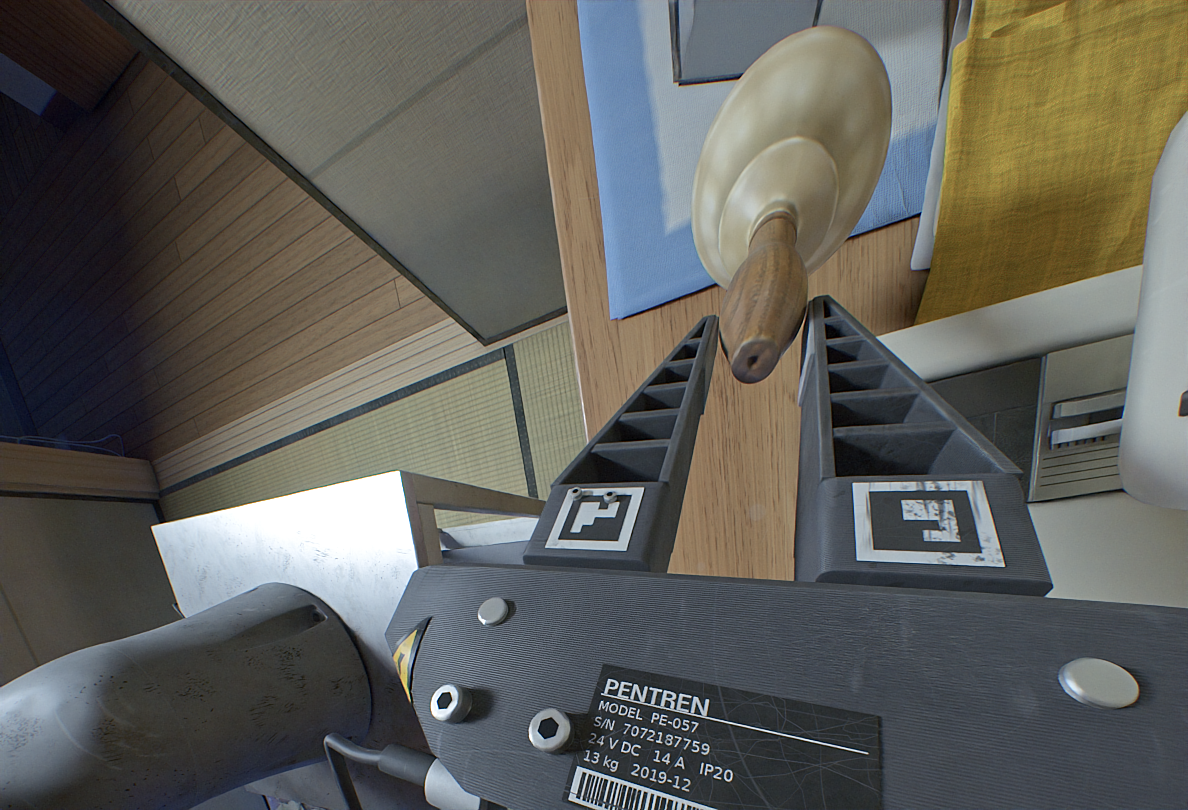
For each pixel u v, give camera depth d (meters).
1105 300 0.150
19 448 1.242
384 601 0.397
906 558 0.056
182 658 0.319
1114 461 0.161
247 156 1.070
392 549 0.376
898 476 0.064
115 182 1.248
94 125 1.215
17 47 1.019
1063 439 0.156
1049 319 0.156
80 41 1.038
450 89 0.446
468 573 0.073
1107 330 0.153
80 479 1.375
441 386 1.067
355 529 0.384
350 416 1.189
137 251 1.295
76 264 1.410
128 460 1.504
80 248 1.381
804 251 0.150
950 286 0.206
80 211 1.334
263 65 0.394
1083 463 0.165
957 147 0.187
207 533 0.461
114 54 1.080
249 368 1.268
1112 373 0.155
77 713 0.264
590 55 0.237
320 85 0.420
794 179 0.134
